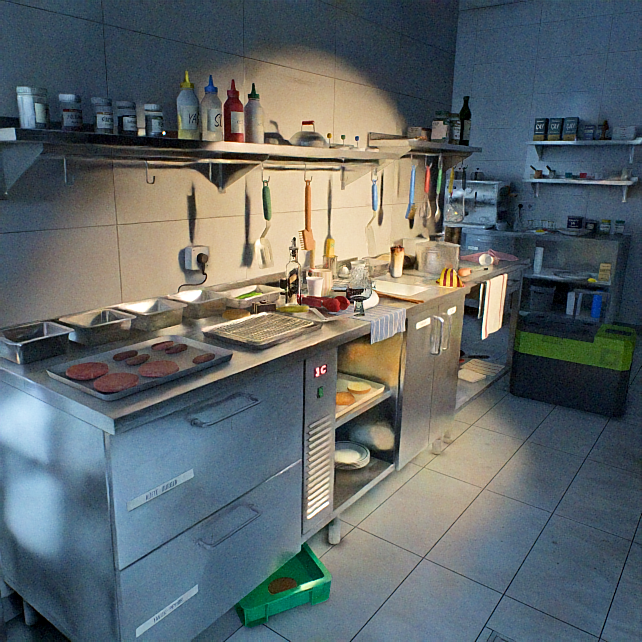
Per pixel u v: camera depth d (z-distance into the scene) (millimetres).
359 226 3022
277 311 2088
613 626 1812
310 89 2518
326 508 2029
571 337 3364
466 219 5495
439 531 2267
